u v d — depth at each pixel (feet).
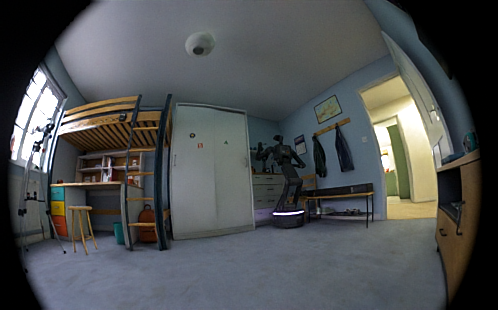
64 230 1.843
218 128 6.555
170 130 6.353
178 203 5.340
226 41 3.524
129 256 2.825
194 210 5.599
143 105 6.365
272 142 10.443
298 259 2.970
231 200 6.455
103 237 3.804
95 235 3.726
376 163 4.372
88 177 4.473
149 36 2.208
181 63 4.265
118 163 5.552
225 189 6.390
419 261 0.797
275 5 1.757
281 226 6.276
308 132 8.225
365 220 4.826
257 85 6.535
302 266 2.585
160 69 4.205
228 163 6.592
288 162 6.894
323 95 6.584
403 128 4.721
